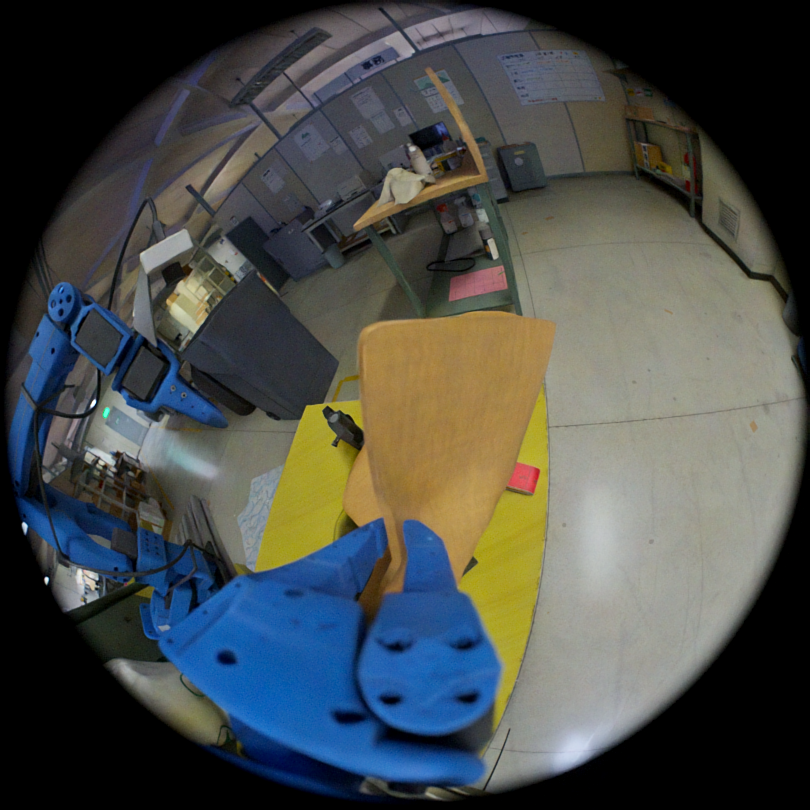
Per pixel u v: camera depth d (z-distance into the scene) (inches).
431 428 3.92
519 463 6.00
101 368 3.16
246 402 68.45
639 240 41.88
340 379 66.12
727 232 18.77
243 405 67.83
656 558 17.95
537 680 16.51
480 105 58.62
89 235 35.94
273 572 2.28
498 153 77.98
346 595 2.61
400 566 4.03
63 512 2.27
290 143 82.29
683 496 19.35
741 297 19.53
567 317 42.95
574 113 46.27
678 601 12.55
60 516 2.05
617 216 49.99
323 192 111.15
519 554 5.35
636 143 38.74
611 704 8.31
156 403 4.72
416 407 3.58
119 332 3.43
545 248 56.51
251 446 72.37
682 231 34.64
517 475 5.88
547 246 56.59
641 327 33.56
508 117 60.59
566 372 37.94
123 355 4.06
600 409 32.12
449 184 25.00
